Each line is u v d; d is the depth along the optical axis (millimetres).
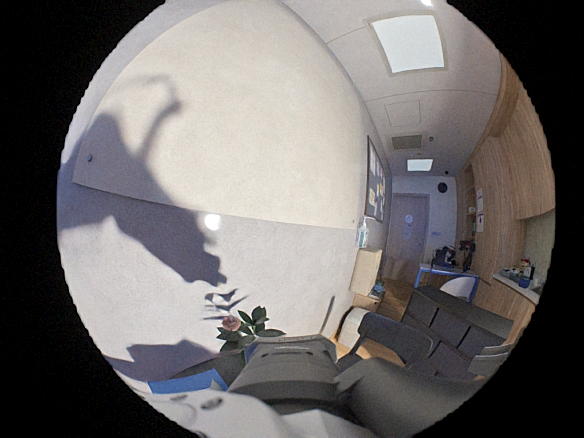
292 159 468
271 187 411
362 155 1081
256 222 387
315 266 634
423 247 2386
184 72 144
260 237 399
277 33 296
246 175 344
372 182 1303
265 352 66
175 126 181
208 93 216
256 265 389
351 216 908
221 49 183
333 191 697
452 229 1964
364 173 1125
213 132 256
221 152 282
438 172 2164
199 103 208
